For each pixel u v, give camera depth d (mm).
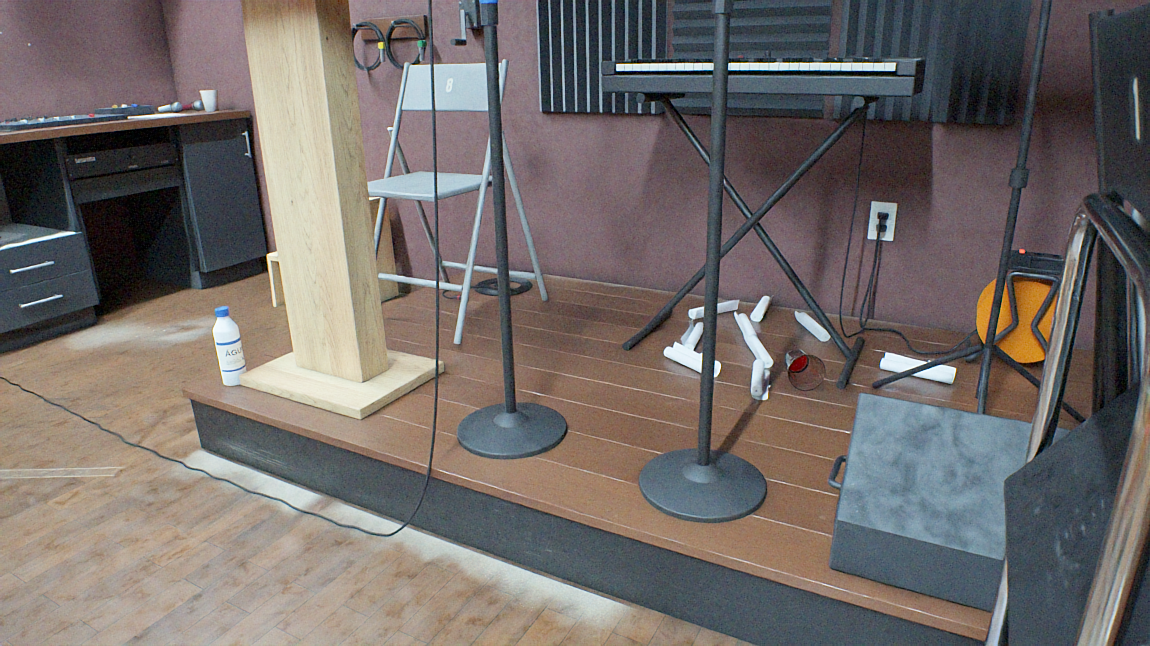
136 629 1289
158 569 1451
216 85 3412
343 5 1575
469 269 2109
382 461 1574
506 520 1445
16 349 2641
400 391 1800
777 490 1386
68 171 2704
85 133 2694
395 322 2329
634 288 2635
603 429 1631
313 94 1590
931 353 2001
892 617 1105
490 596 1377
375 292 1806
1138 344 692
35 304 2642
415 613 1334
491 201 2855
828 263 2306
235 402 1786
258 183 3480
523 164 2732
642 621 1308
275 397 1811
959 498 1071
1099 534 560
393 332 2243
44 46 2997
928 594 1095
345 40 1597
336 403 1712
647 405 1741
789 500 1353
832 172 2213
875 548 1113
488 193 2850
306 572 1445
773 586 1192
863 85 1583
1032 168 1953
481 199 2110
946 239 2116
